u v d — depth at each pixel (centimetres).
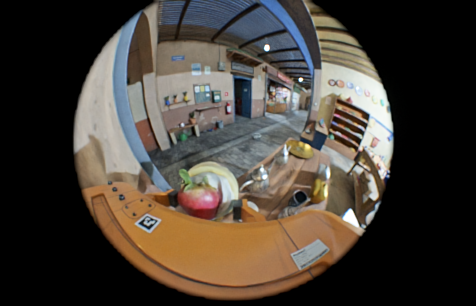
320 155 58.7
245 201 7.5
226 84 293.1
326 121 190.4
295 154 64.5
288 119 471.6
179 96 216.2
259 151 199.7
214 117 324.3
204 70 222.1
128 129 16.3
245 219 5.7
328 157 53.8
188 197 5.9
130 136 17.5
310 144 151.3
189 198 5.8
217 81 267.6
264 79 397.6
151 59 82.2
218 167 10.1
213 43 180.3
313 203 26.3
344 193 53.2
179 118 244.9
